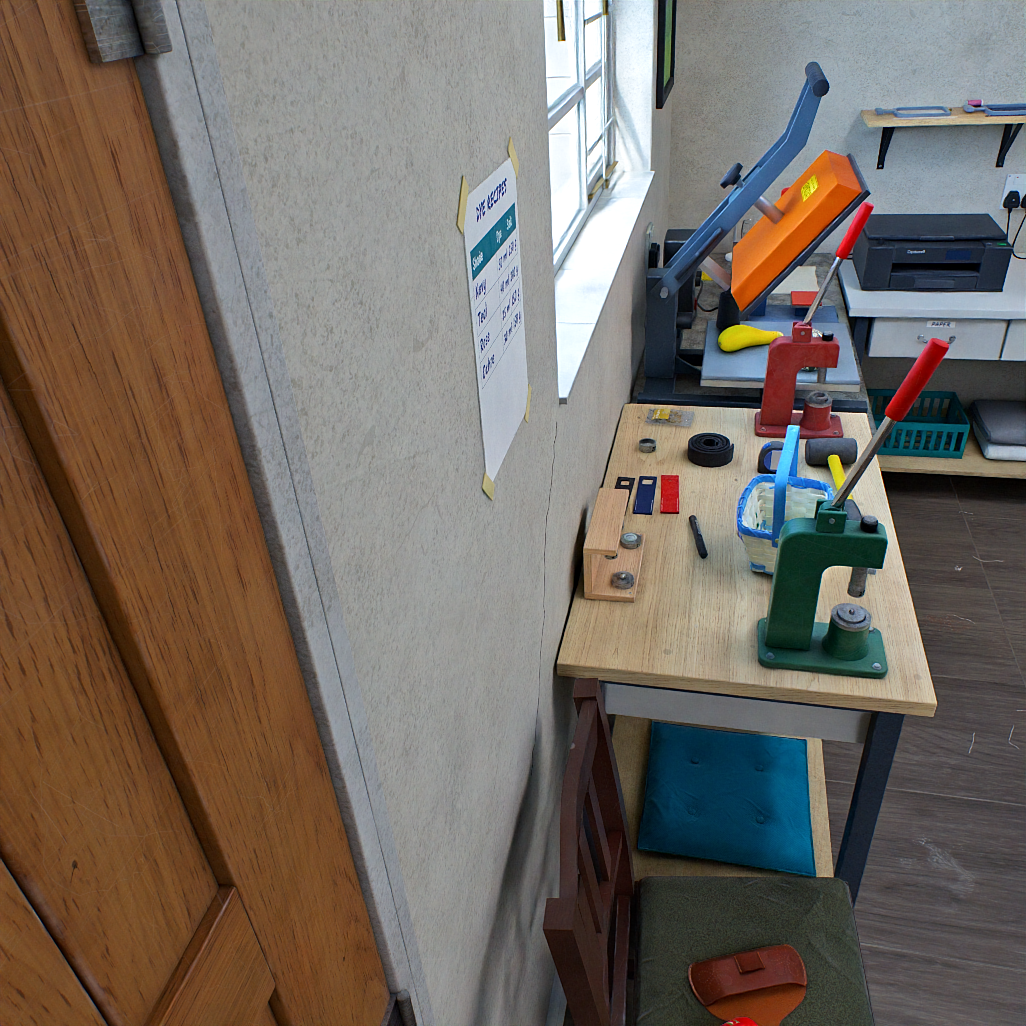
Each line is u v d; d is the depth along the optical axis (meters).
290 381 0.474
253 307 0.423
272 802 0.494
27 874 0.325
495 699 1.018
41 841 0.331
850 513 1.665
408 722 0.712
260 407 0.437
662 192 3.004
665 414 2.082
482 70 0.788
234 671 0.443
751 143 3.158
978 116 2.791
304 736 0.529
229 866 0.453
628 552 1.626
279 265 0.453
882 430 1.160
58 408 0.312
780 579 1.310
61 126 0.304
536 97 1.009
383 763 0.660
